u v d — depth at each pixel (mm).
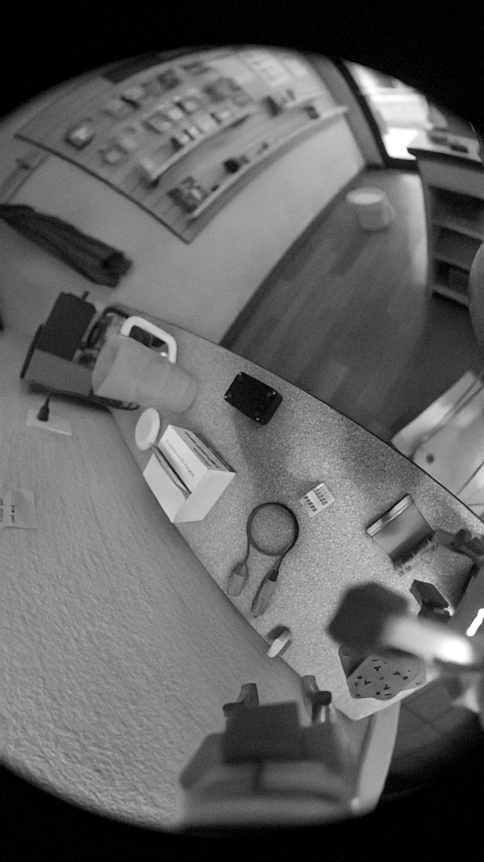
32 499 266
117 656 166
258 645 277
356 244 1197
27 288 687
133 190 665
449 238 536
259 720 50
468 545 94
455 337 794
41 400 499
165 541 394
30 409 429
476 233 320
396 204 978
